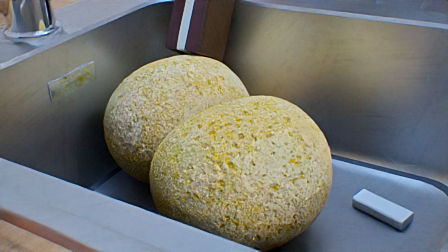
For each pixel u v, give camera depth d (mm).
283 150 423
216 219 406
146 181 536
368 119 555
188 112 496
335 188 545
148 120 490
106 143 573
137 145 497
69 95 519
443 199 515
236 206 404
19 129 475
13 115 467
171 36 551
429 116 521
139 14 586
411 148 541
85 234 249
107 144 536
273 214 412
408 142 541
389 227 488
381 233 482
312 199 432
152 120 490
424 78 509
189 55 542
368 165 566
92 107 548
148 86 499
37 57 479
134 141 497
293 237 446
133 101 498
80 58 523
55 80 498
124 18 567
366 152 569
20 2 482
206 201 404
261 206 407
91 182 556
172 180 415
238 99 460
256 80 608
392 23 504
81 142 542
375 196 510
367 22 516
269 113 441
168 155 422
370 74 535
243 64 609
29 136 486
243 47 600
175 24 550
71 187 286
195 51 536
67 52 508
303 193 424
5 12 492
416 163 544
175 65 515
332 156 585
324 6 546
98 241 244
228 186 403
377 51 522
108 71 560
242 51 603
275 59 585
